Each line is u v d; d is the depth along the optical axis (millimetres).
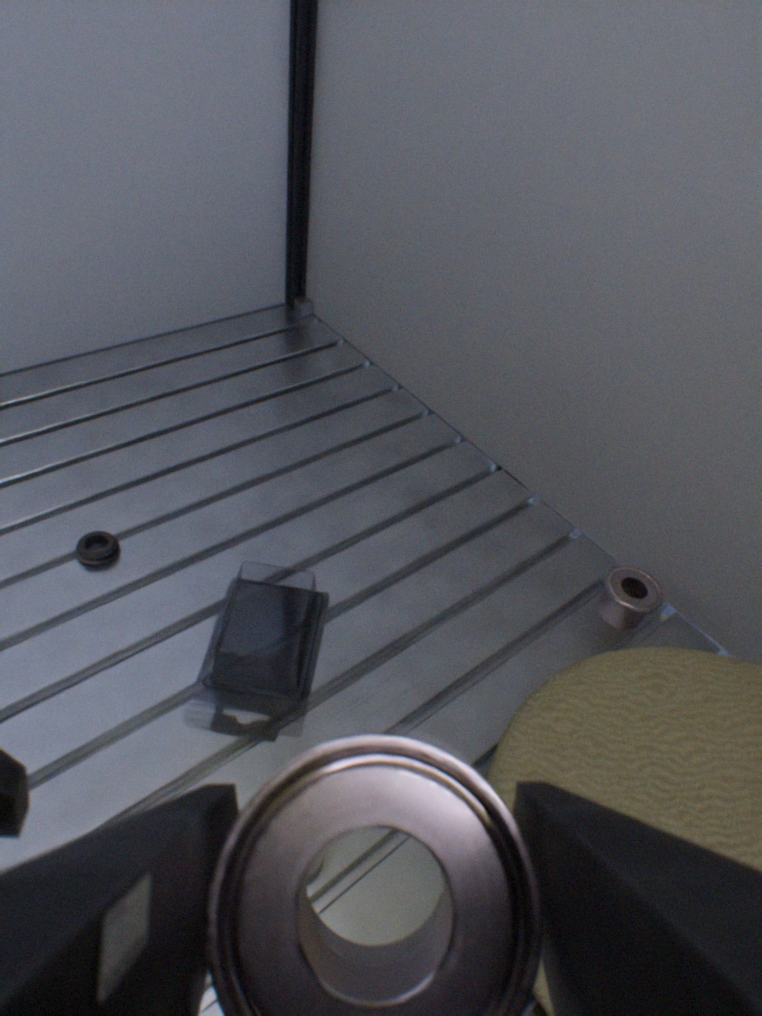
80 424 647
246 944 94
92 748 439
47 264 645
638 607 536
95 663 474
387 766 102
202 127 657
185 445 647
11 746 424
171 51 597
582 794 381
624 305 507
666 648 462
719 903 60
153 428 658
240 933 95
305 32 643
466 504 643
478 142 553
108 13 550
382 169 654
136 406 689
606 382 547
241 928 95
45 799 405
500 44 502
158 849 77
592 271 517
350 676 505
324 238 773
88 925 57
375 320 759
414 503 634
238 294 809
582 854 80
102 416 670
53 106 567
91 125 594
